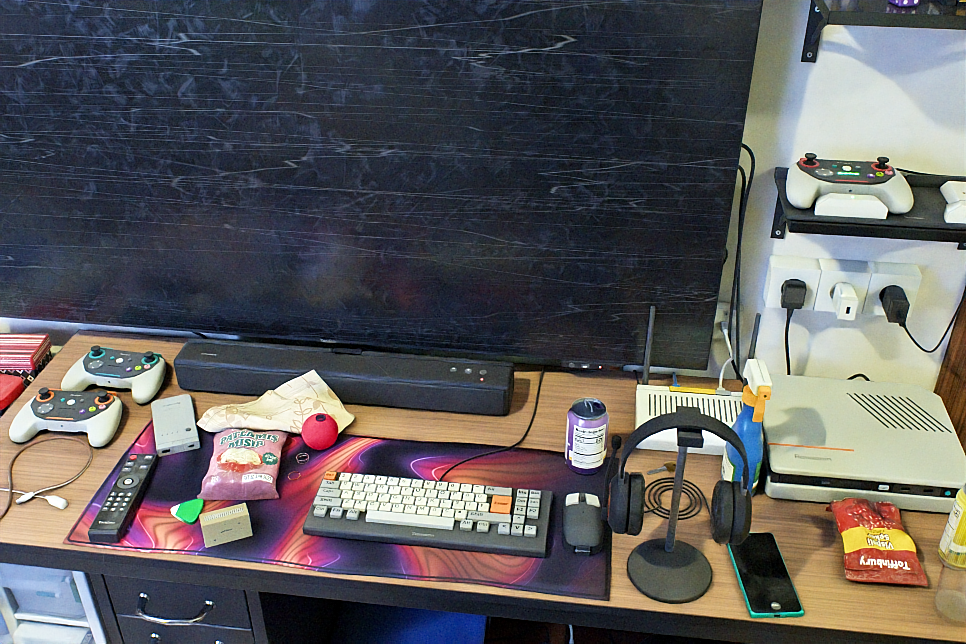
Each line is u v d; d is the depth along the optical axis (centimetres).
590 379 176.8
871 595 133.9
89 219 169.0
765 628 130.6
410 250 163.7
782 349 174.4
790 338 172.9
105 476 154.9
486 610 136.5
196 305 176.5
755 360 143.1
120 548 141.3
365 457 158.2
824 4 126.7
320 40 144.9
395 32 142.7
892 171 141.9
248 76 149.7
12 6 148.4
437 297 168.4
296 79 149.0
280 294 172.6
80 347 185.9
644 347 168.4
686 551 139.9
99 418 161.3
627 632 216.4
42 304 181.4
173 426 162.5
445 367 168.8
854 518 141.5
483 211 157.6
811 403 159.5
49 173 164.7
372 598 138.4
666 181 150.3
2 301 182.3
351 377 167.5
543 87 144.4
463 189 155.8
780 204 159.1
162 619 149.9
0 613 188.8
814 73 147.5
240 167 159.0
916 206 141.4
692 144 146.3
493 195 155.7
